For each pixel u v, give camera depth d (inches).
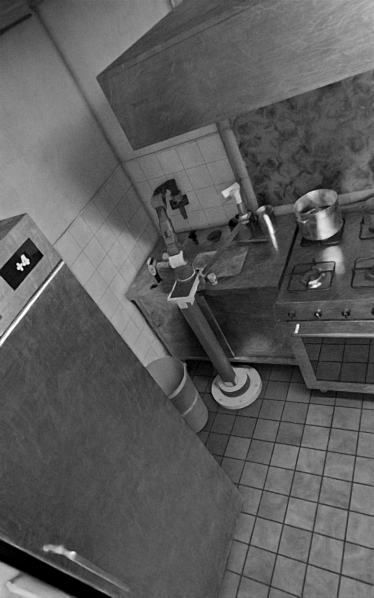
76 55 90.05
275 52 44.09
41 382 46.33
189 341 114.61
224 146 91.07
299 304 78.94
